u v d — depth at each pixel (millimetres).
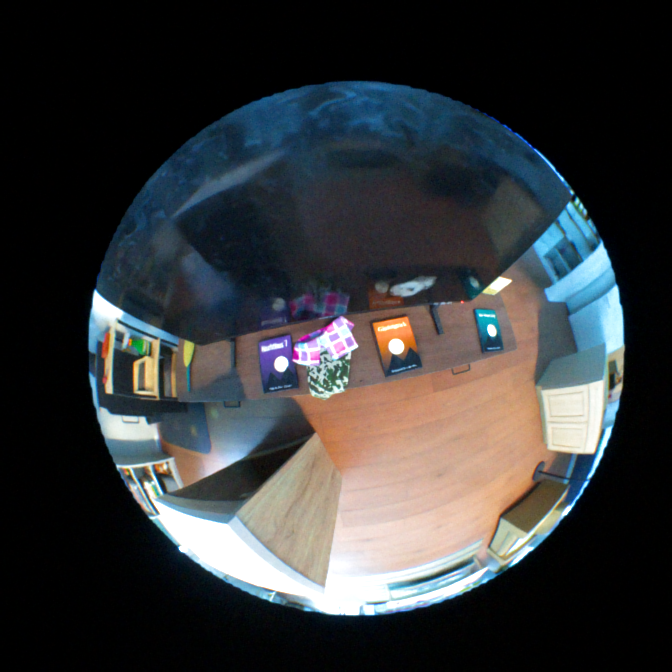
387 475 952
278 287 356
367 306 540
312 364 599
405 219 226
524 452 925
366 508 888
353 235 255
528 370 1099
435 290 486
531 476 836
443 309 656
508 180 98
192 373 587
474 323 646
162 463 689
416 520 846
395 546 769
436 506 873
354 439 1010
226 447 958
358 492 922
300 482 500
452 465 954
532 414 1007
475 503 847
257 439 990
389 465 969
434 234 260
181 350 609
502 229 216
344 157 114
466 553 623
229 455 944
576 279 692
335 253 292
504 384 1077
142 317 221
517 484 841
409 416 1041
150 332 623
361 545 781
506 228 210
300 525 315
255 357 609
